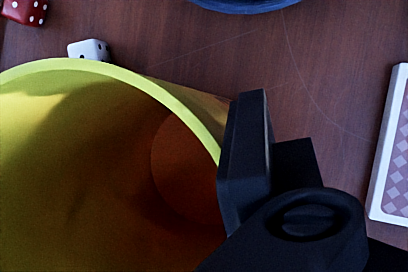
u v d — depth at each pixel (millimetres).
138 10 217
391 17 188
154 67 218
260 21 203
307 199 53
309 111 201
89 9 224
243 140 65
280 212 53
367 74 193
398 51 189
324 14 195
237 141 66
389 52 190
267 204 52
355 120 196
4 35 238
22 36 236
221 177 59
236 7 165
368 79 193
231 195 55
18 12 217
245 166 57
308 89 200
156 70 218
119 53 222
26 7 215
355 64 194
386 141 176
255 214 51
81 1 225
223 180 58
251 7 163
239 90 208
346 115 197
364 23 191
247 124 71
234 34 206
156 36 216
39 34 233
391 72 190
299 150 76
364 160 197
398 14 187
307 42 198
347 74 195
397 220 178
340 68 196
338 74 196
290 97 202
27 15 217
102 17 223
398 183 176
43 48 233
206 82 212
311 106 200
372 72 192
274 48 202
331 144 200
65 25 228
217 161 83
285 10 199
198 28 210
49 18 230
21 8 216
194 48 212
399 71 172
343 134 198
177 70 215
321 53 197
